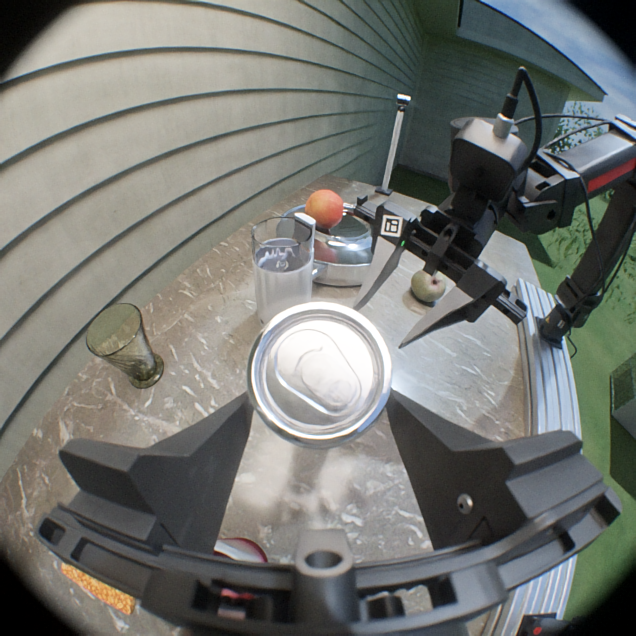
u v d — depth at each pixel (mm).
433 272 198
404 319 486
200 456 69
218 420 87
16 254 222
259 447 312
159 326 423
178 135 432
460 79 2431
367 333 108
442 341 458
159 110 360
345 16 672
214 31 330
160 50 273
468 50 2059
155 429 304
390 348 438
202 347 405
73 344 381
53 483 206
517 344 469
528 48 1503
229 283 511
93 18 124
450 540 58
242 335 429
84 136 254
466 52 2092
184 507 57
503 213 209
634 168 135
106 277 418
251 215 840
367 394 102
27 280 252
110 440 277
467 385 398
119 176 361
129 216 417
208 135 505
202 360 389
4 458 214
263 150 732
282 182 942
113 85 242
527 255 757
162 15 216
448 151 3301
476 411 365
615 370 1259
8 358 238
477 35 1713
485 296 171
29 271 253
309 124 914
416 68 2475
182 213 558
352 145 1502
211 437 77
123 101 277
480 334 478
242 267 547
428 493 75
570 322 373
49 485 201
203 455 71
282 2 405
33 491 183
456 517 58
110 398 319
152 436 297
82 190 296
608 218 233
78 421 281
